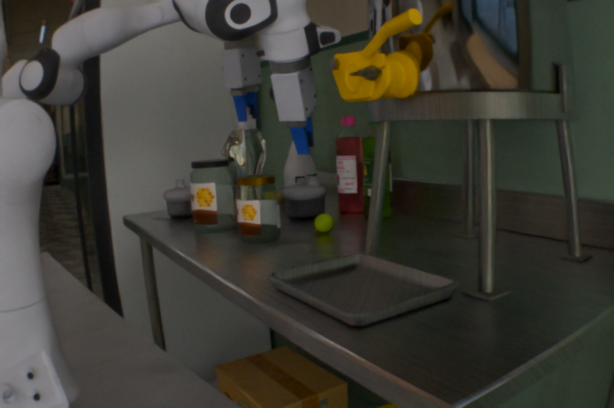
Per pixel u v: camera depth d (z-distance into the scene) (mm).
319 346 511
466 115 580
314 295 579
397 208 1213
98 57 1437
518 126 903
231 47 1031
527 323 500
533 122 872
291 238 977
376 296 614
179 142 1614
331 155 1446
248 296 653
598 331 491
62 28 1003
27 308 526
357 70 592
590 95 759
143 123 1540
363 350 471
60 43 1001
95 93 1442
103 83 1452
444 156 1079
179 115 1603
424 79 605
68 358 697
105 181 1504
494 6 553
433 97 595
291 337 561
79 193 1948
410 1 597
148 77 1529
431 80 599
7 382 488
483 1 554
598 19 711
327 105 1430
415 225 1043
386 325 529
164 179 1601
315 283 679
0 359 488
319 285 669
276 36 753
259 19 702
